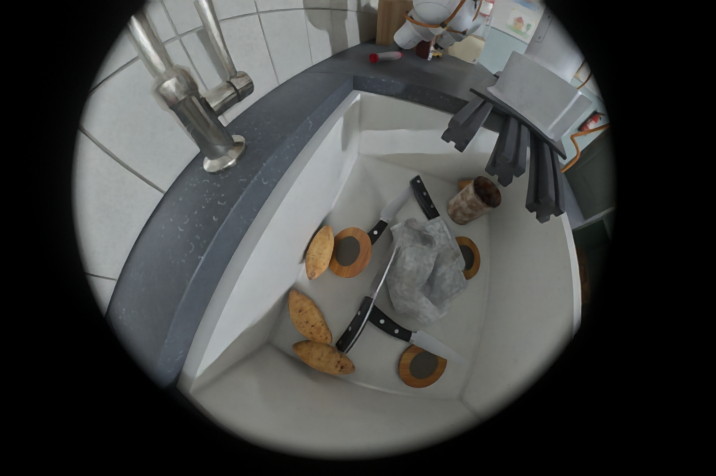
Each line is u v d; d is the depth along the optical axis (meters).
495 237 0.267
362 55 0.363
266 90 0.225
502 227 0.255
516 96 0.130
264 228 0.139
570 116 0.076
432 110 0.251
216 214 0.109
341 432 0.059
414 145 0.339
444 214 0.333
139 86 0.062
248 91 0.134
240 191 0.121
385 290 0.256
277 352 0.182
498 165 0.107
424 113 0.264
